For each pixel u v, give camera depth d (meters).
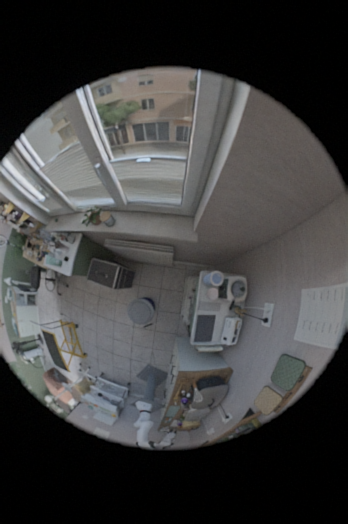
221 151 0.226
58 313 1.414
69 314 1.430
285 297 0.369
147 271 1.630
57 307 1.444
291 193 0.196
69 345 1.253
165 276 1.612
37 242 0.946
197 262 1.521
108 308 1.493
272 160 0.139
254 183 0.251
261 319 0.489
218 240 0.749
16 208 0.309
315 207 0.153
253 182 0.249
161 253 0.945
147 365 1.251
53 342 0.736
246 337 0.586
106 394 0.675
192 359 0.782
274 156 0.123
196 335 0.661
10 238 0.706
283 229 0.403
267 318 0.451
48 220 0.762
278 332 0.330
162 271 1.629
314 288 0.188
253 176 0.227
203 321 0.685
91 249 1.091
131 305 1.175
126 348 1.336
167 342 1.375
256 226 0.475
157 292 1.558
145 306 1.167
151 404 0.538
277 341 0.305
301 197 0.177
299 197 0.184
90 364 1.184
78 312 1.452
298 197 0.187
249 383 0.289
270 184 0.221
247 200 0.337
